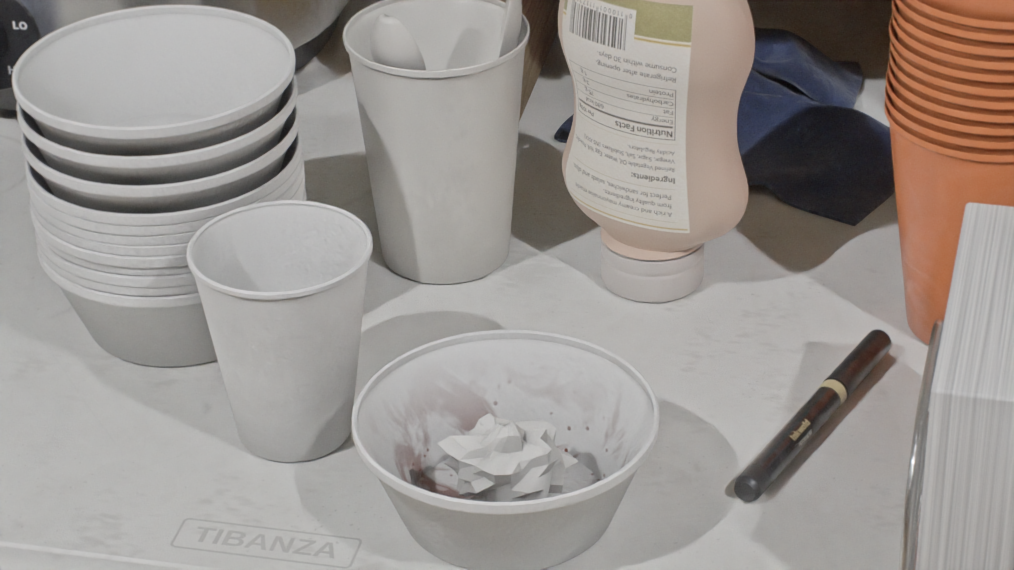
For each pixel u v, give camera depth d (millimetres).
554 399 1057
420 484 1042
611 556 999
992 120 1037
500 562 982
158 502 1041
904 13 1052
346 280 1011
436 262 1183
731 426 1079
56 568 1003
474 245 1181
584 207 1166
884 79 1378
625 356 1132
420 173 1152
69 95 1135
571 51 1123
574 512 964
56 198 1082
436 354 1051
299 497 1041
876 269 1195
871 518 1017
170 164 1054
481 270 1193
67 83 1134
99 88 1148
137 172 1059
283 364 1024
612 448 1035
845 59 1402
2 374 1133
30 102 1091
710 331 1149
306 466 1061
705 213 1131
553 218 1248
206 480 1054
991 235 970
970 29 1021
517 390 1061
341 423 1064
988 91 1030
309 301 1006
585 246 1222
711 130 1114
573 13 1113
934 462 890
